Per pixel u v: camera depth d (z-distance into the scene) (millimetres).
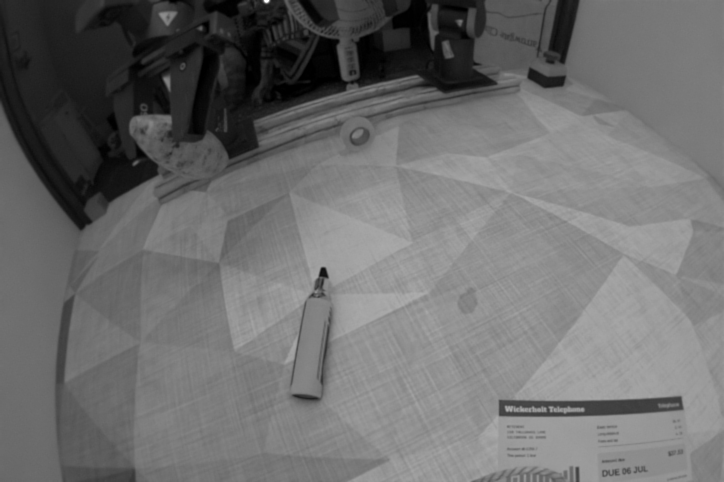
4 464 96
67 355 298
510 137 529
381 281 365
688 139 520
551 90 657
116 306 345
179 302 350
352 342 325
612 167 493
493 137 528
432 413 286
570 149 516
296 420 280
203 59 191
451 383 302
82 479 212
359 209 429
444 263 378
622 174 483
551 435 271
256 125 519
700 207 449
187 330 329
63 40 1168
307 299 322
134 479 229
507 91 628
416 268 375
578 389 295
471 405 290
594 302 348
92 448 237
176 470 243
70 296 353
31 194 281
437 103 583
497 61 1518
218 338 325
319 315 311
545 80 644
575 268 375
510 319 338
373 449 268
